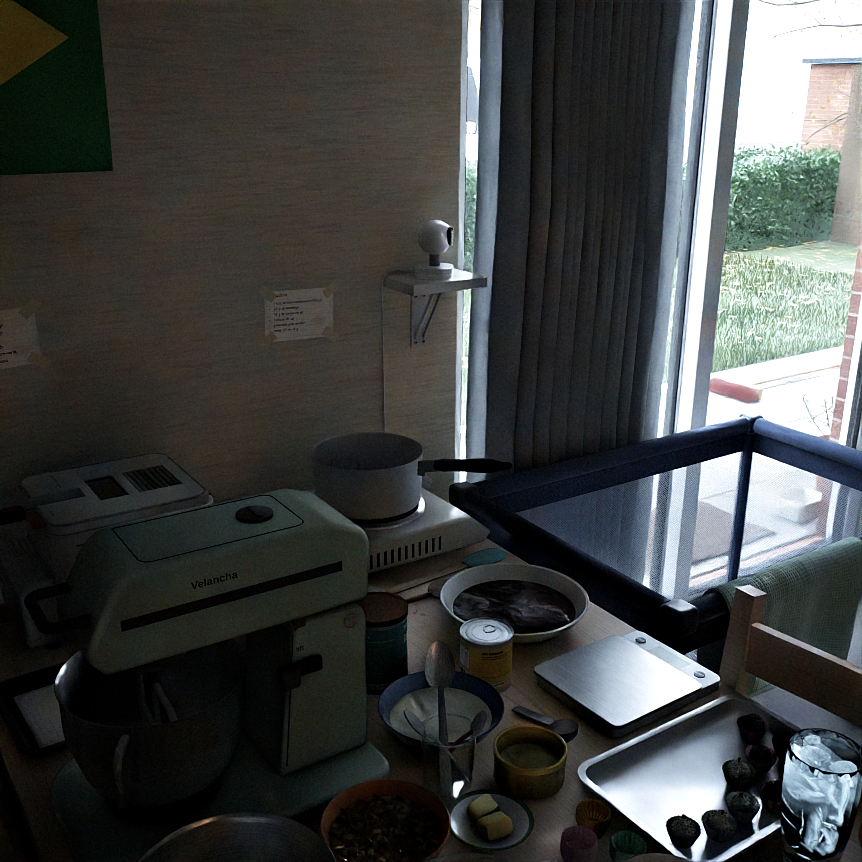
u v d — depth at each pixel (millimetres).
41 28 1580
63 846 1111
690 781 1218
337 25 1848
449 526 1766
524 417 2275
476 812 1131
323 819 1067
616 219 2250
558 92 2081
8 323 1680
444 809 1083
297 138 1868
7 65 1569
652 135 2262
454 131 2049
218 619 1056
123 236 1744
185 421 1906
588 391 2367
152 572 1000
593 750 1276
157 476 1602
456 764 1184
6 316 1675
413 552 1738
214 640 1061
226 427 1957
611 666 1417
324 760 1198
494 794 1173
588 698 1343
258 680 1203
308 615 1135
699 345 2755
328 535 1103
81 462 1818
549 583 1653
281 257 1919
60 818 1107
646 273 2365
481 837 1119
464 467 1708
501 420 2247
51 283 1701
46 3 1574
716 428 2541
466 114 2216
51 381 1747
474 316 2172
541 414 2303
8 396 1715
